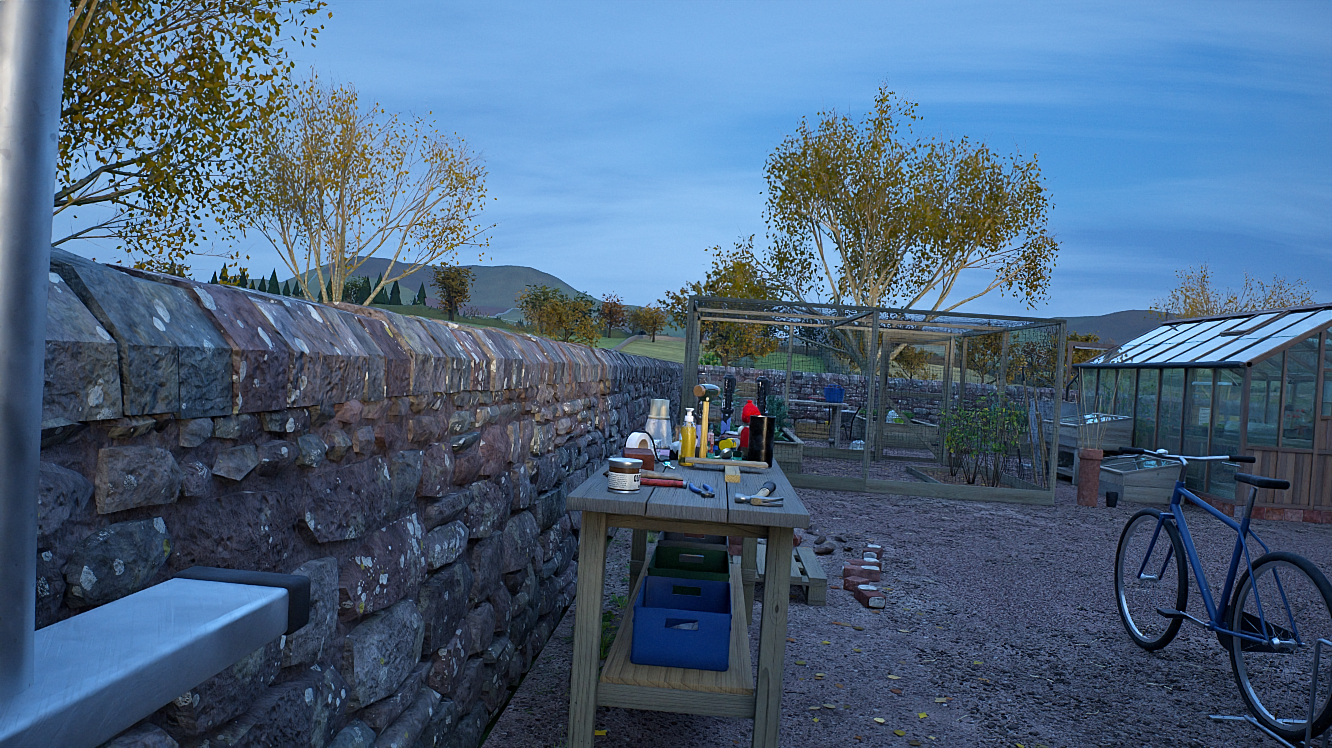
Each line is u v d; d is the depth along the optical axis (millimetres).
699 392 3291
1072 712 3193
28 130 279
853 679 3436
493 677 2802
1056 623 4438
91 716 295
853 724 2981
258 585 441
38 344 289
